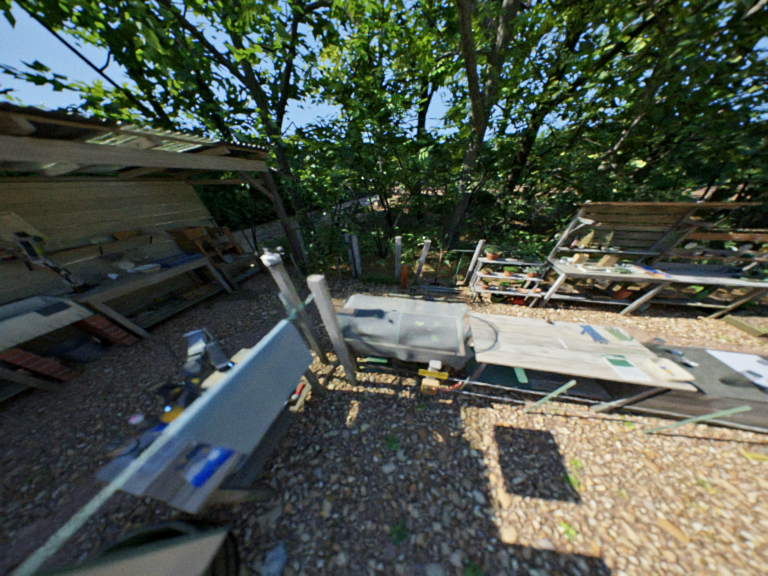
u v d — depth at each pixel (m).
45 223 1.962
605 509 1.144
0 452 1.408
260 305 3.041
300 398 1.498
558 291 2.773
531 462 1.327
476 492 1.204
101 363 2.092
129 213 2.494
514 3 2.100
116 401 1.731
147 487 0.781
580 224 2.449
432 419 1.575
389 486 1.228
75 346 2.131
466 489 1.224
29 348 1.977
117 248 2.439
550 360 1.298
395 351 1.500
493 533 1.061
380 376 1.931
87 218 2.196
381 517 1.112
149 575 0.442
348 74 3.155
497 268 3.863
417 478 1.271
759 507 1.140
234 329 2.560
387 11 2.564
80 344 2.153
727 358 1.458
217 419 0.515
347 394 1.767
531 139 4.226
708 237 2.270
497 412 1.612
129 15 2.074
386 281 3.576
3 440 1.469
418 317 1.805
